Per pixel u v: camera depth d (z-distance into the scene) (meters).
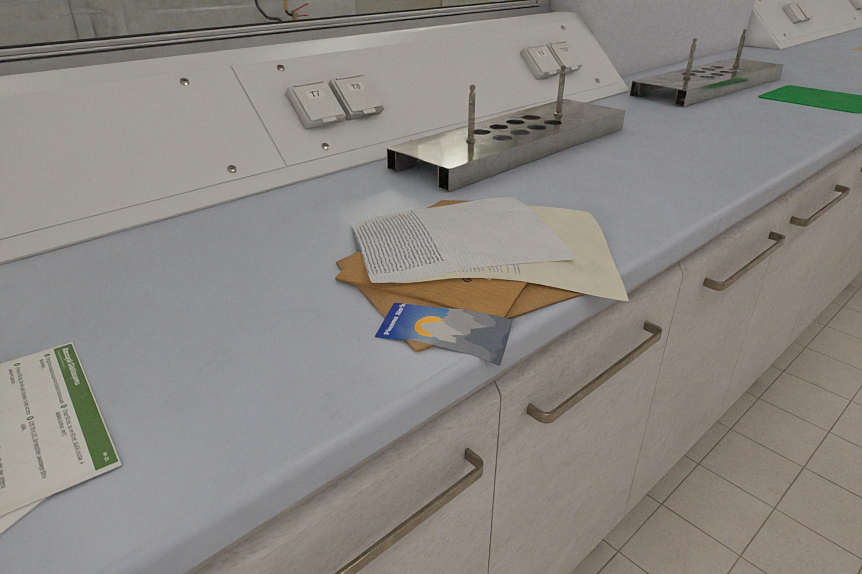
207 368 0.570
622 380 0.968
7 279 0.722
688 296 1.034
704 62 2.003
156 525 0.416
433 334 0.610
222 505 0.433
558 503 0.979
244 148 0.981
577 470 0.982
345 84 1.109
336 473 0.499
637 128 1.298
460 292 0.657
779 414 1.792
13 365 0.570
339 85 1.101
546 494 0.929
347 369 0.568
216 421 0.507
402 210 0.904
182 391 0.541
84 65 0.986
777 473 1.594
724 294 1.172
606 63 1.610
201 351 0.593
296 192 0.970
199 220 0.874
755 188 0.982
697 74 1.608
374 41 1.226
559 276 0.695
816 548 1.397
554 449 0.884
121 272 0.736
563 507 1.003
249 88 1.033
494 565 0.894
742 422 1.763
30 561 0.392
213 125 0.971
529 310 0.651
